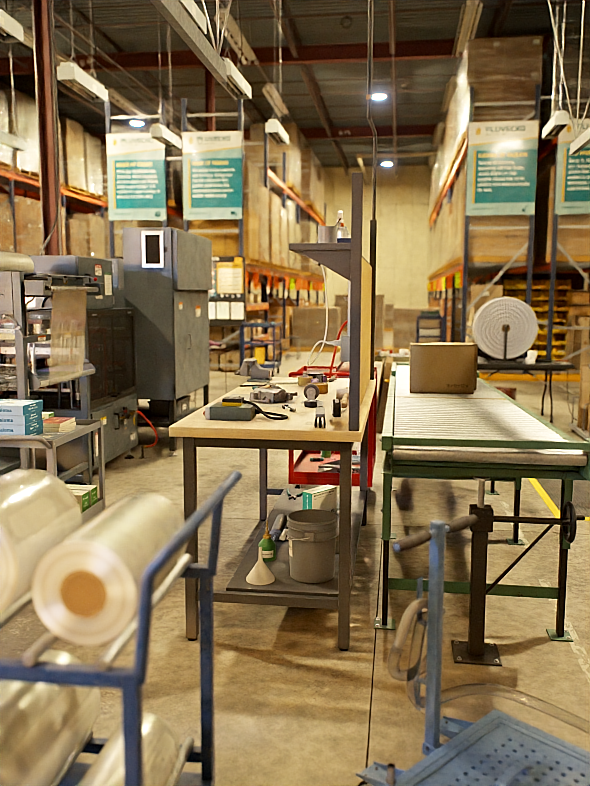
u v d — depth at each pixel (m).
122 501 1.695
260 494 4.691
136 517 1.594
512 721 2.191
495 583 2.934
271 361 13.572
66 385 6.510
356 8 13.136
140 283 6.419
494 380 12.488
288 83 17.733
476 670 2.856
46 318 5.432
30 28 13.128
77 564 1.427
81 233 20.075
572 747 2.069
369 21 3.949
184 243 6.571
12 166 16.121
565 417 8.742
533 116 12.304
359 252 2.753
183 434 2.925
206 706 1.909
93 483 5.644
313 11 13.243
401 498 5.250
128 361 6.293
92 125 20.579
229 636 3.130
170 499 5.209
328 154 26.700
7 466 5.141
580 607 3.436
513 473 2.847
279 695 2.673
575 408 9.436
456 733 2.196
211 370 13.995
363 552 4.150
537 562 4.008
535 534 4.474
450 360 4.901
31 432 3.823
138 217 13.338
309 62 14.903
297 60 14.921
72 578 1.432
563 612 3.110
